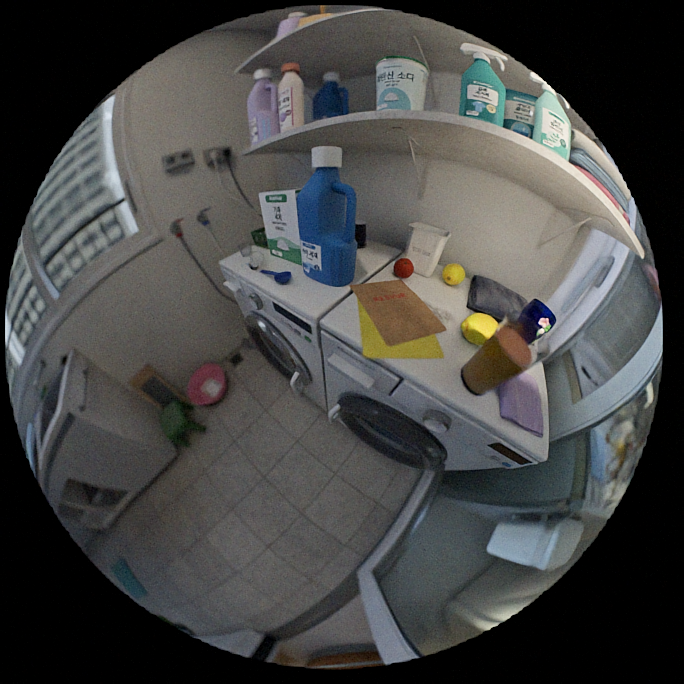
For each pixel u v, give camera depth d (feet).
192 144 1.203
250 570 1.182
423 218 1.853
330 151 0.733
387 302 1.314
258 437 2.950
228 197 2.304
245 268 1.745
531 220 0.937
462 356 0.984
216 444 2.742
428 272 1.581
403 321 1.176
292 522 1.955
